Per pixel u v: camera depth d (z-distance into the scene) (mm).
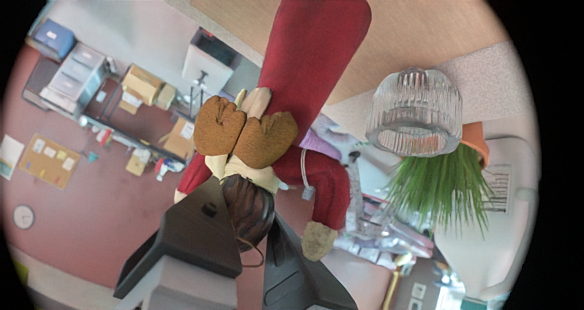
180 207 72
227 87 2191
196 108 2962
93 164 2705
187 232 64
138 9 1578
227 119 127
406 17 136
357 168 2359
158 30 1743
